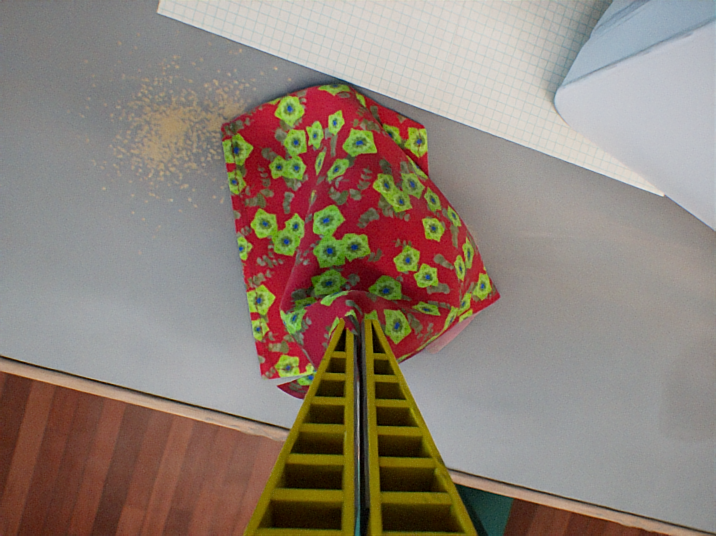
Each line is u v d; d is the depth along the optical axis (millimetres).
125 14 242
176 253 260
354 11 254
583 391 297
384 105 262
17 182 246
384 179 214
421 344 208
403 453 128
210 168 256
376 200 209
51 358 259
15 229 249
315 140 244
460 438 292
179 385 269
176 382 268
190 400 270
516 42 265
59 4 239
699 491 316
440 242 225
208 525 1224
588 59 227
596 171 279
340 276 208
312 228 211
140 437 1176
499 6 262
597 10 268
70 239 253
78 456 1165
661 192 286
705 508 318
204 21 246
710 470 315
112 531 1198
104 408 1158
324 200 212
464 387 288
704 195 256
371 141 219
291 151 253
